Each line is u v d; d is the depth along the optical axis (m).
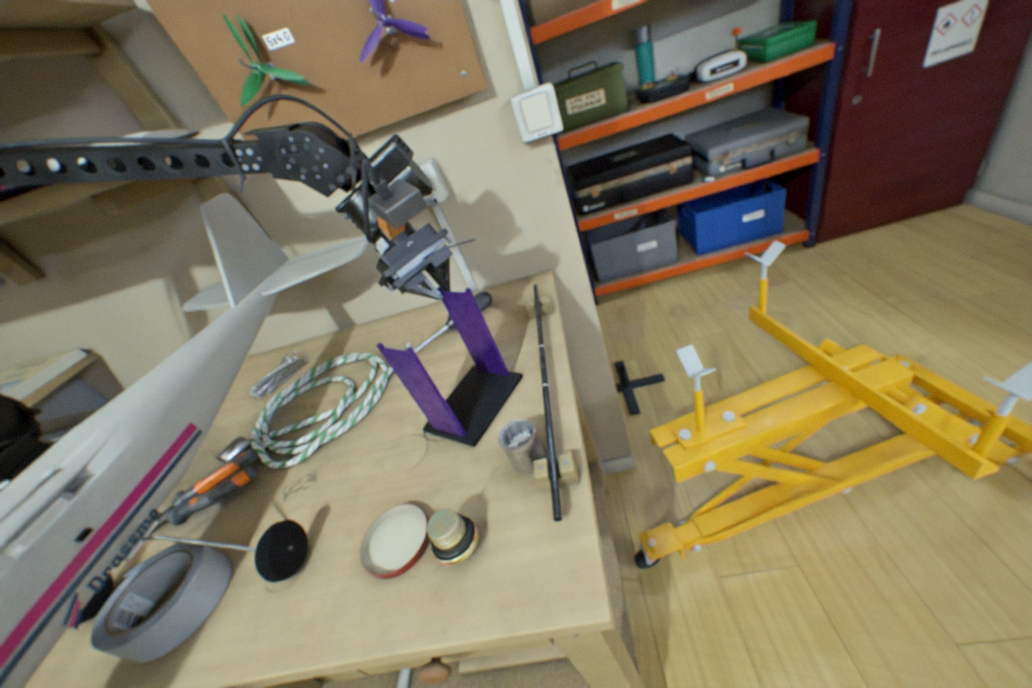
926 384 1.160
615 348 1.837
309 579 0.477
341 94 0.663
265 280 0.748
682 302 1.948
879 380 0.815
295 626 0.439
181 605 0.458
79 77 0.671
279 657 0.420
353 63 0.639
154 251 0.847
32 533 0.367
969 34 1.499
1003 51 1.535
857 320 1.554
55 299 0.908
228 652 0.440
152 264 0.865
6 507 0.376
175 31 0.613
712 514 1.083
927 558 0.963
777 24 1.695
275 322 0.962
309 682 0.498
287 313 0.948
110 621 0.466
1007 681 0.797
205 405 0.545
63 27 0.581
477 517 0.474
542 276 0.875
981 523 0.986
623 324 1.952
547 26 1.428
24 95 0.684
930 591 0.919
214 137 0.724
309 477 0.609
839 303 1.648
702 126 2.010
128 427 0.456
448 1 0.598
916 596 0.919
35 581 0.362
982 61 1.551
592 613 0.365
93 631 0.459
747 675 0.896
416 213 0.424
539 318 0.705
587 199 1.854
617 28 1.766
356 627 0.418
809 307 1.679
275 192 0.783
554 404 0.577
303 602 0.457
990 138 1.714
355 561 0.477
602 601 0.370
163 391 0.504
